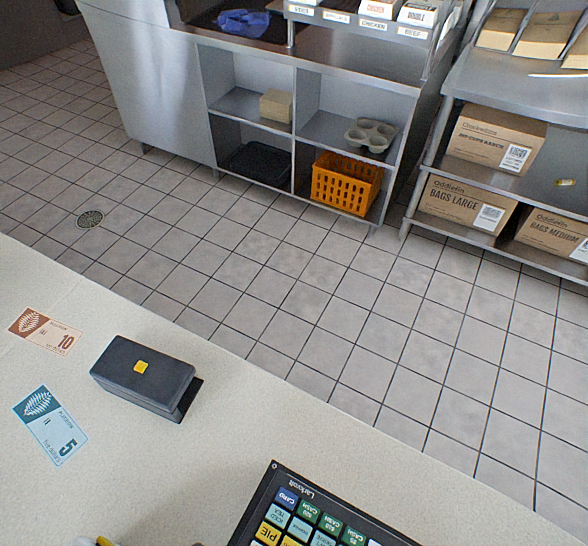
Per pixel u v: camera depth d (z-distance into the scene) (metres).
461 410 1.631
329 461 0.668
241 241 2.203
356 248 2.175
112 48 2.053
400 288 2.010
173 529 0.605
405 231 2.122
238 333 1.843
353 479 0.652
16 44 3.391
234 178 2.538
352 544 0.553
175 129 2.279
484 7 1.827
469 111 1.695
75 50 3.694
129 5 1.807
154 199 2.409
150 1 1.737
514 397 1.664
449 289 2.008
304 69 1.713
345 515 0.589
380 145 1.846
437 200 1.973
